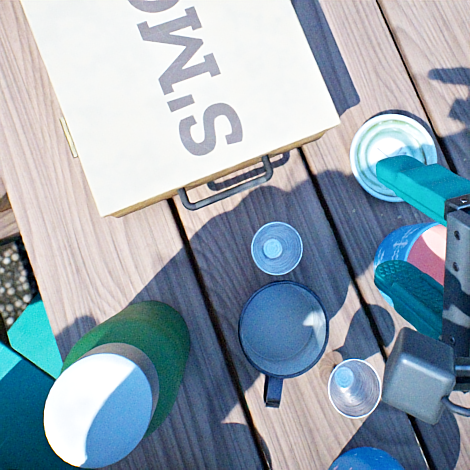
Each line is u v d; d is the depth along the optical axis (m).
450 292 0.357
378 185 0.747
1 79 0.738
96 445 0.419
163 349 0.505
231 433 0.694
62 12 0.660
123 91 0.651
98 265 0.711
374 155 0.756
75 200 0.721
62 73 0.648
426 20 0.805
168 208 0.730
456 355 0.363
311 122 0.665
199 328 0.709
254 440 0.716
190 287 0.716
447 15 0.809
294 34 0.681
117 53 0.658
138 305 0.647
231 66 0.667
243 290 0.722
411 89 0.785
